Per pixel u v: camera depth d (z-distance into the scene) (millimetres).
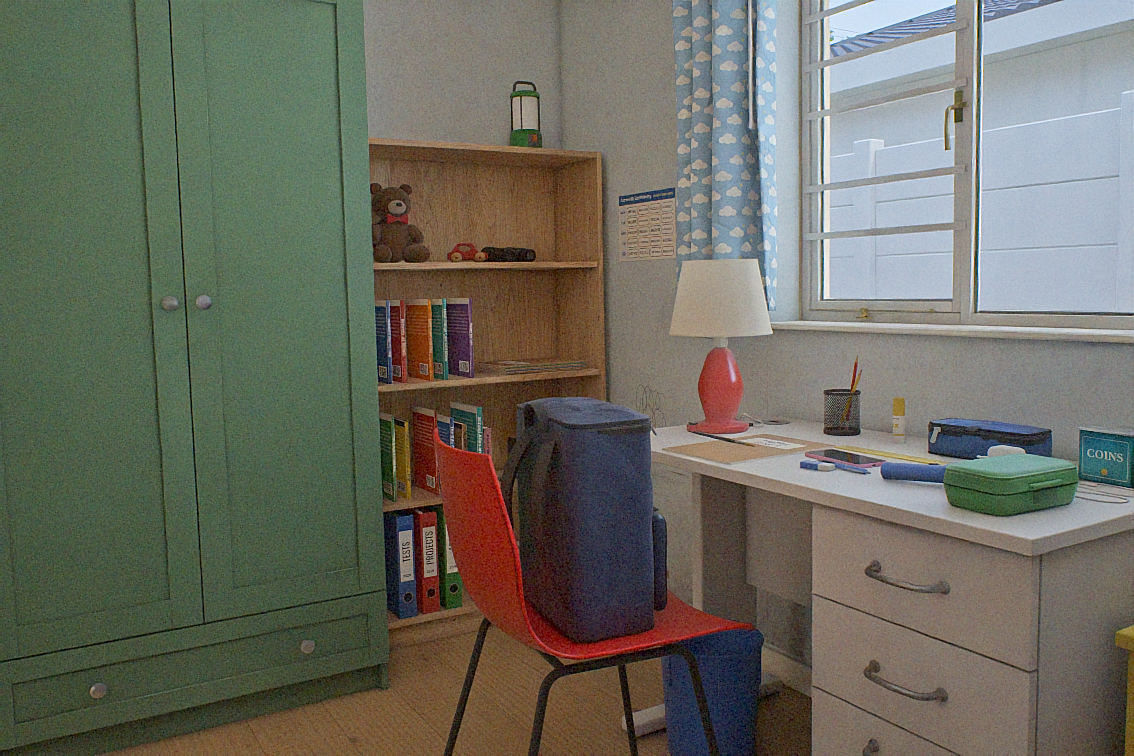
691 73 2478
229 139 2211
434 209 3054
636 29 2897
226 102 2202
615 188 3052
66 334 2063
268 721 2339
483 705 2406
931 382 2048
